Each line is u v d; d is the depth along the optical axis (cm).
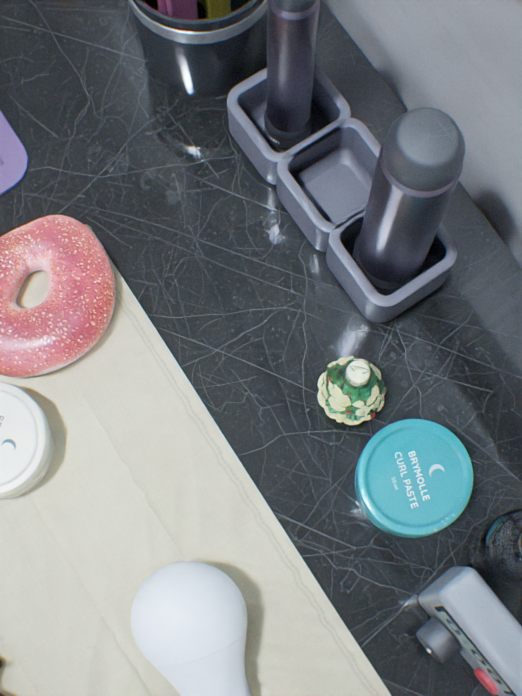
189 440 62.0
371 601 59.9
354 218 61.1
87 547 60.5
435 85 64.8
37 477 59.7
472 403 62.6
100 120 66.9
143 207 65.5
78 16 68.7
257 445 62.0
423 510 58.1
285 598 59.8
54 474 61.5
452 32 58.6
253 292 64.2
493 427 62.2
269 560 60.3
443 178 47.7
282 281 64.3
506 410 62.5
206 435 62.0
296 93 58.7
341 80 67.6
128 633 59.3
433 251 62.9
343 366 58.3
